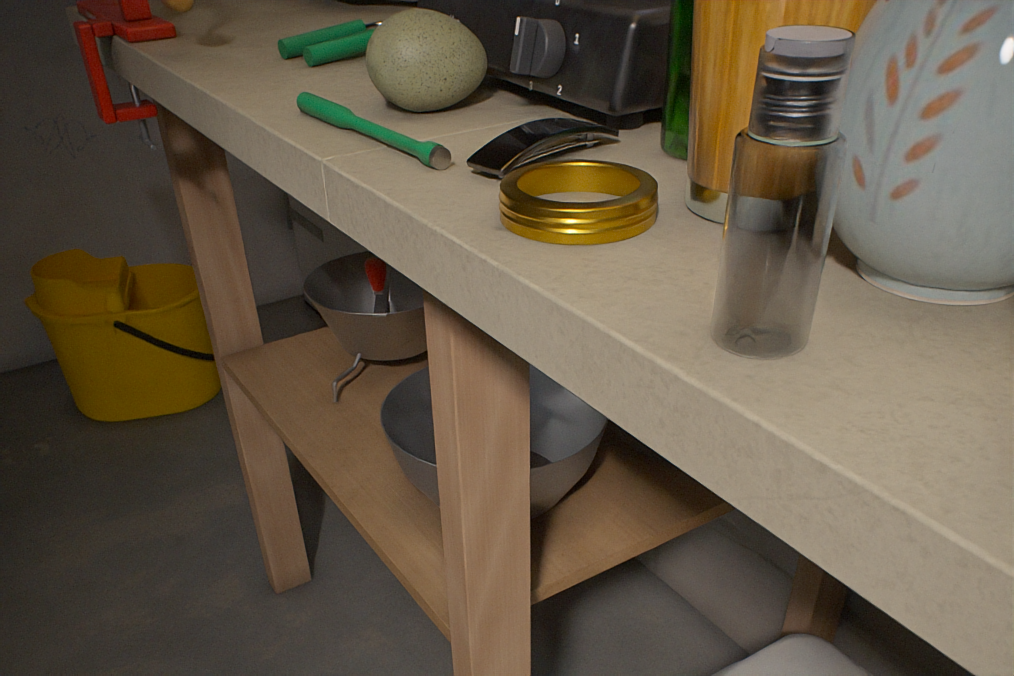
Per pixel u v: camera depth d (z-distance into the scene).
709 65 0.380
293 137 0.548
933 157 0.295
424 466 0.853
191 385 1.968
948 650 0.247
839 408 0.284
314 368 1.207
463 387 0.626
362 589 1.518
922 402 0.286
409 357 1.226
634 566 1.548
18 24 1.839
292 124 0.572
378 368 1.203
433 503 0.961
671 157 0.498
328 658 1.394
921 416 0.279
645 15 0.495
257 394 1.155
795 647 0.931
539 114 0.577
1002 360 0.306
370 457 1.034
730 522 1.309
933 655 1.070
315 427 1.088
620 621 1.443
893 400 0.287
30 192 2.002
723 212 0.408
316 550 1.603
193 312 1.899
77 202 2.064
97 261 1.945
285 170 0.566
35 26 1.856
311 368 1.207
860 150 0.314
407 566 0.880
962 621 0.240
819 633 1.157
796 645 0.934
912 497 0.246
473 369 0.623
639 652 1.388
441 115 0.581
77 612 1.489
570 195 0.451
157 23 0.816
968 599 0.236
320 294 1.183
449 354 0.610
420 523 0.934
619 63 0.504
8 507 1.727
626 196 0.399
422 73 0.550
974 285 0.328
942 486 0.250
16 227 2.022
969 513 0.240
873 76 0.305
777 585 1.268
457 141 0.533
